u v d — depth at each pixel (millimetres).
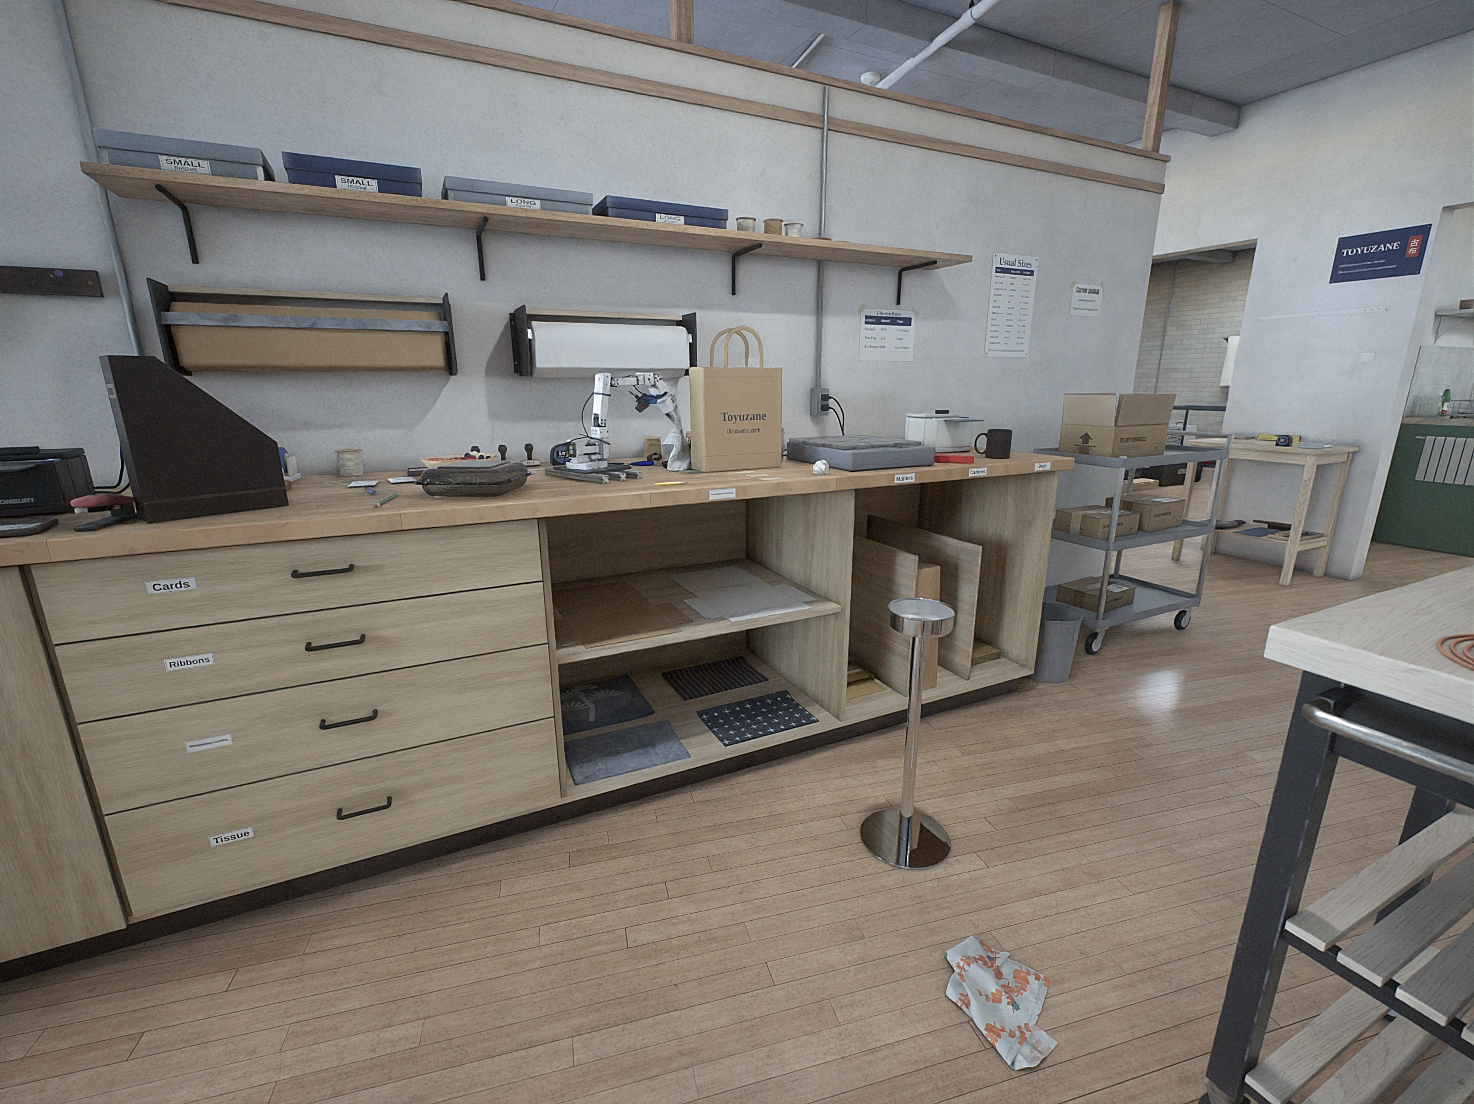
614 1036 1222
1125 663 2818
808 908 1517
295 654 1371
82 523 1267
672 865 1653
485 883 1596
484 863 1663
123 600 1224
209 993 1312
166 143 1458
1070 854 1686
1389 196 3610
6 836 1228
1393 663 727
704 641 2621
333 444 1925
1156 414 2811
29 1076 1156
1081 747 2176
